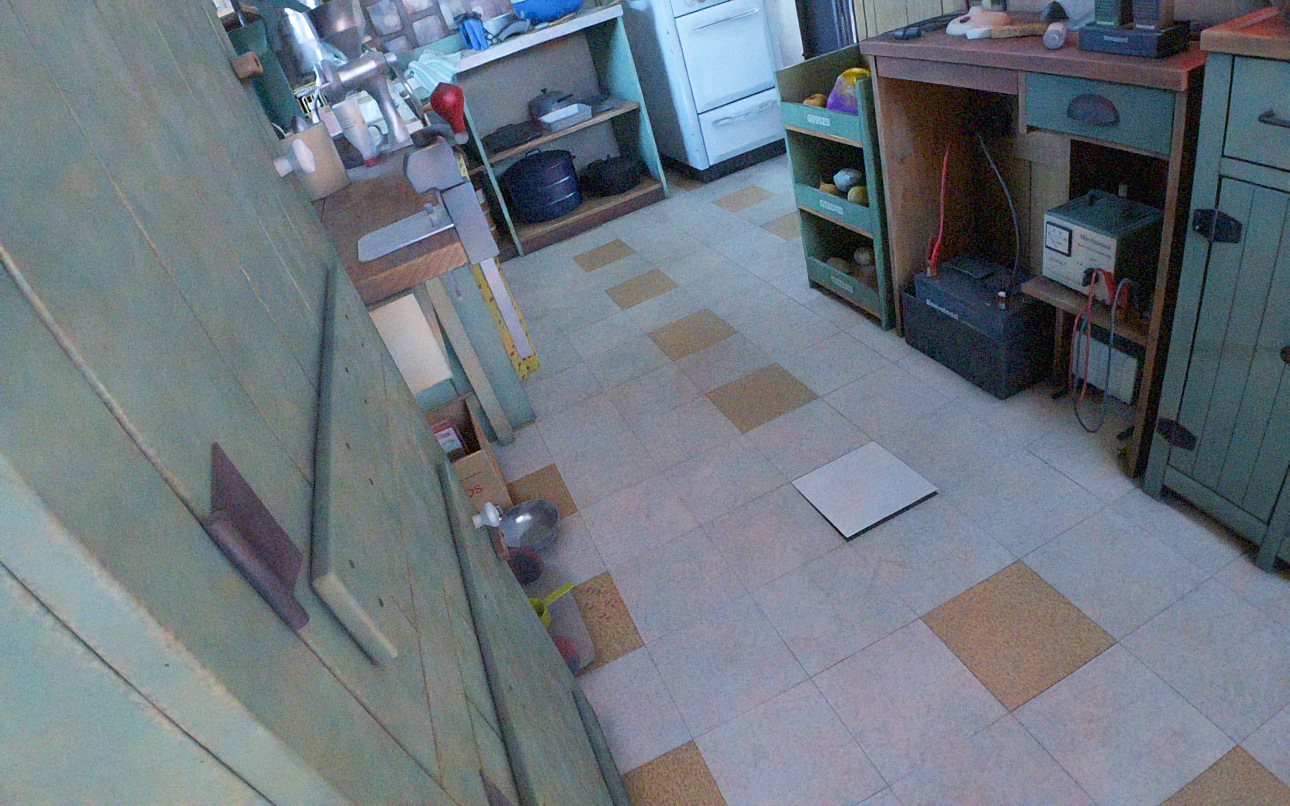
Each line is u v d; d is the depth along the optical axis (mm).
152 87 344
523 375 2070
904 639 1211
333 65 1378
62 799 184
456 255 819
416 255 816
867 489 1515
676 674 1284
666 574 1489
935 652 1173
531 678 743
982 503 1403
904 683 1145
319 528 313
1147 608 1113
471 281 1860
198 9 530
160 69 369
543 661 906
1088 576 1198
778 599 1358
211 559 214
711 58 3073
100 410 187
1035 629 1150
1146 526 1240
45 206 196
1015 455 1480
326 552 297
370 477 419
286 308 444
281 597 239
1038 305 1559
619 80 3259
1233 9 1007
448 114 728
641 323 2429
